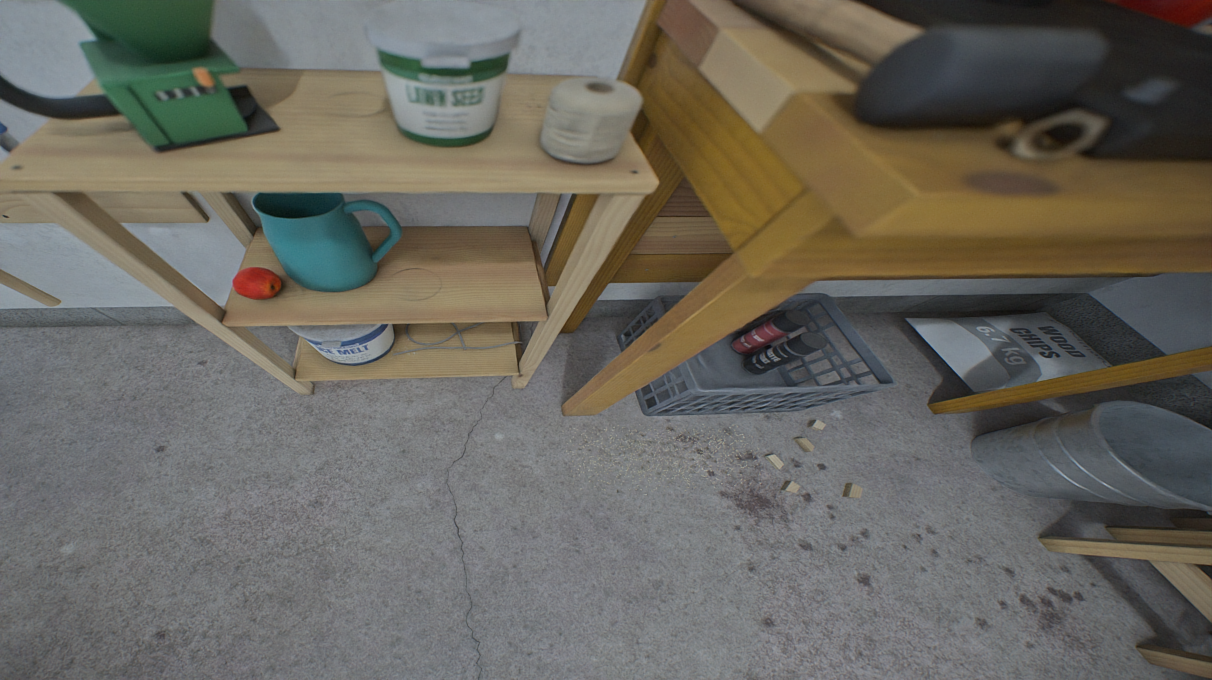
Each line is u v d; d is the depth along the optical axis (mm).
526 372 951
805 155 270
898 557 884
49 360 1079
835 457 1014
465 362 968
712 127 375
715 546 881
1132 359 1160
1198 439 839
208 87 346
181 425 990
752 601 823
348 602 793
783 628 799
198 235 790
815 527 913
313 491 912
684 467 982
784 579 849
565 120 355
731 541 888
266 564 825
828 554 881
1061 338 1155
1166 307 1099
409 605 795
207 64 342
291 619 774
